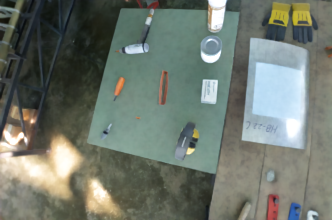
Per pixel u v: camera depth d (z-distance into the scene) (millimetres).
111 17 2106
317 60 815
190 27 770
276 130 680
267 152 799
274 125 683
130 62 804
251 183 792
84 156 1871
